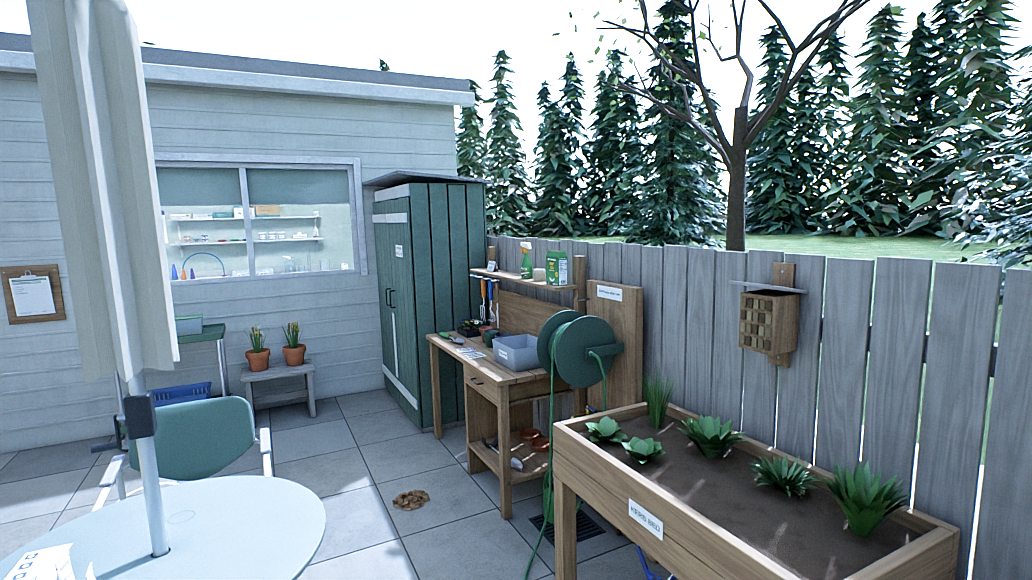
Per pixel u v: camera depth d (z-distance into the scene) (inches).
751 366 77.65
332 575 94.74
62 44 47.11
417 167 194.79
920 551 50.72
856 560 52.28
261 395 179.71
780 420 74.03
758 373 76.65
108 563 55.68
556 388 115.43
